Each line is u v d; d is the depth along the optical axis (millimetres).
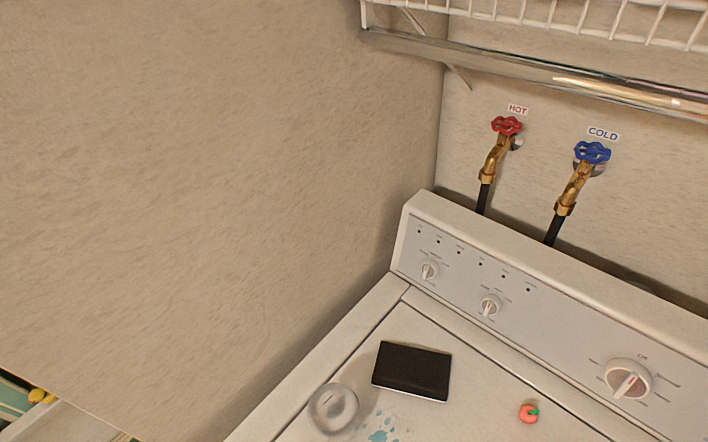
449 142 834
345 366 704
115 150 338
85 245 354
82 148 317
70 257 349
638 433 587
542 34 578
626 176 617
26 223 310
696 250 610
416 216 747
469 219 716
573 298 587
